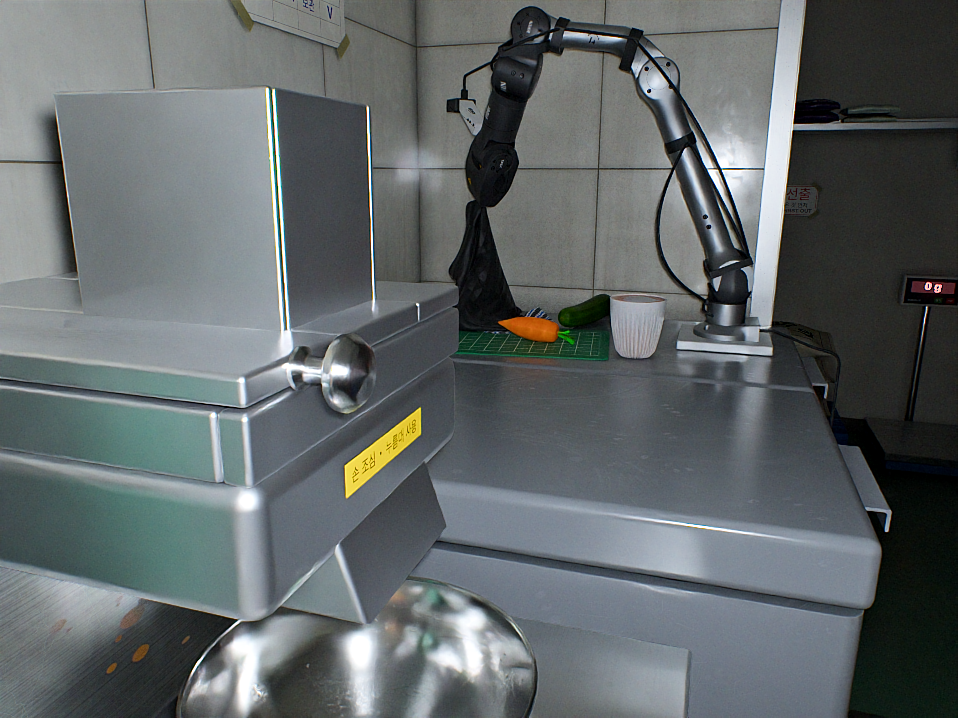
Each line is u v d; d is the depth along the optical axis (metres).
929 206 3.267
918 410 3.488
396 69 1.457
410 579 0.561
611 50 1.192
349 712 0.532
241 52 0.993
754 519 0.629
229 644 0.497
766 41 1.339
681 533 0.635
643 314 1.134
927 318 3.322
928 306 3.307
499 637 0.517
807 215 3.423
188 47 0.895
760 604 0.629
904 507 2.786
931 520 2.682
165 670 0.503
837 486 0.696
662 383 1.036
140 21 0.820
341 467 0.362
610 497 0.671
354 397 0.301
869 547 0.591
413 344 0.437
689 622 0.654
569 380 1.050
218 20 0.943
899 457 3.028
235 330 0.357
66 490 0.323
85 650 0.434
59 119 0.366
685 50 1.384
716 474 0.723
